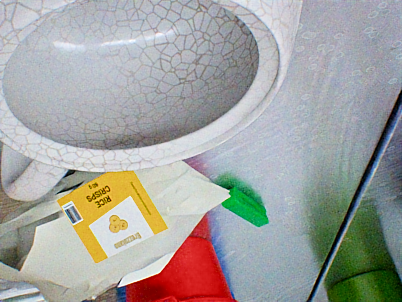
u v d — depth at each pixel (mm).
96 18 301
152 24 305
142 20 304
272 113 421
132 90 302
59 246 401
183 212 377
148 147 263
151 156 267
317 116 434
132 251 390
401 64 403
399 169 526
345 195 547
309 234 602
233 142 441
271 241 598
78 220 394
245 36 288
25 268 412
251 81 268
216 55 297
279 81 235
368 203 570
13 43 203
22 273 420
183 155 266
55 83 295
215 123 257
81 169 259
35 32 293
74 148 255
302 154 474
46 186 282
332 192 537
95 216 390
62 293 432
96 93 299
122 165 266
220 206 518
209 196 393
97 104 295
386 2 352
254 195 514
